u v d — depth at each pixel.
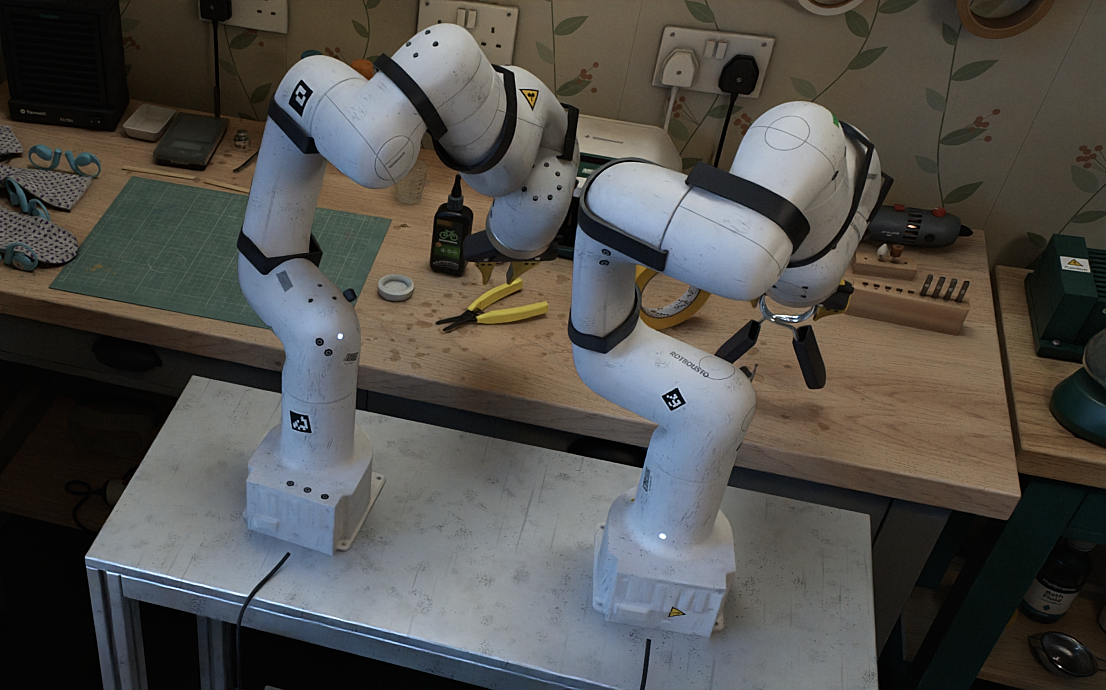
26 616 2.297
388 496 1.449
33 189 1.821
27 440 2.352
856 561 1.385
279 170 1.264
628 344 1.206
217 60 2.018
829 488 1.530
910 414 1.509
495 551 1.387
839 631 1.312
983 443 1.472
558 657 1.279
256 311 1.320
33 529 2.459
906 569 1.568
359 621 1.310
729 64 1.790
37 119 2.003
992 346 1.606
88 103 1.981
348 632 1.325
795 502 1.451
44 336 1.768
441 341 1.606
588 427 1.524
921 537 1.532
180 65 2.070
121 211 1.822
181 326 1.623
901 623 2.075
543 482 1.469
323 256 1.744
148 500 1.439
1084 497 1.615
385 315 1.647
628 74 1.857
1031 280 1.762
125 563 1.367
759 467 1.486
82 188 1.849
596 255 1.099
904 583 1.583
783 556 1.388
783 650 1.292
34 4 1.893
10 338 1.791
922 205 1.856
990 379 1.558
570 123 1.304
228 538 1.396
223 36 2.014
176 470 1.477
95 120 1.980
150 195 1.856
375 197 1.864
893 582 1.587
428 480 1.469
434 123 1.157
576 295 1.155
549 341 1.609
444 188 1.884
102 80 1.951
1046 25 1.672
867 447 1.465
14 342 1.794
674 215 1.031
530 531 1.410
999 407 1.520
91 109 1.978
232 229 1.792
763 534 1.412
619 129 1.791
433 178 1.905
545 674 1.270
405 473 1.478
